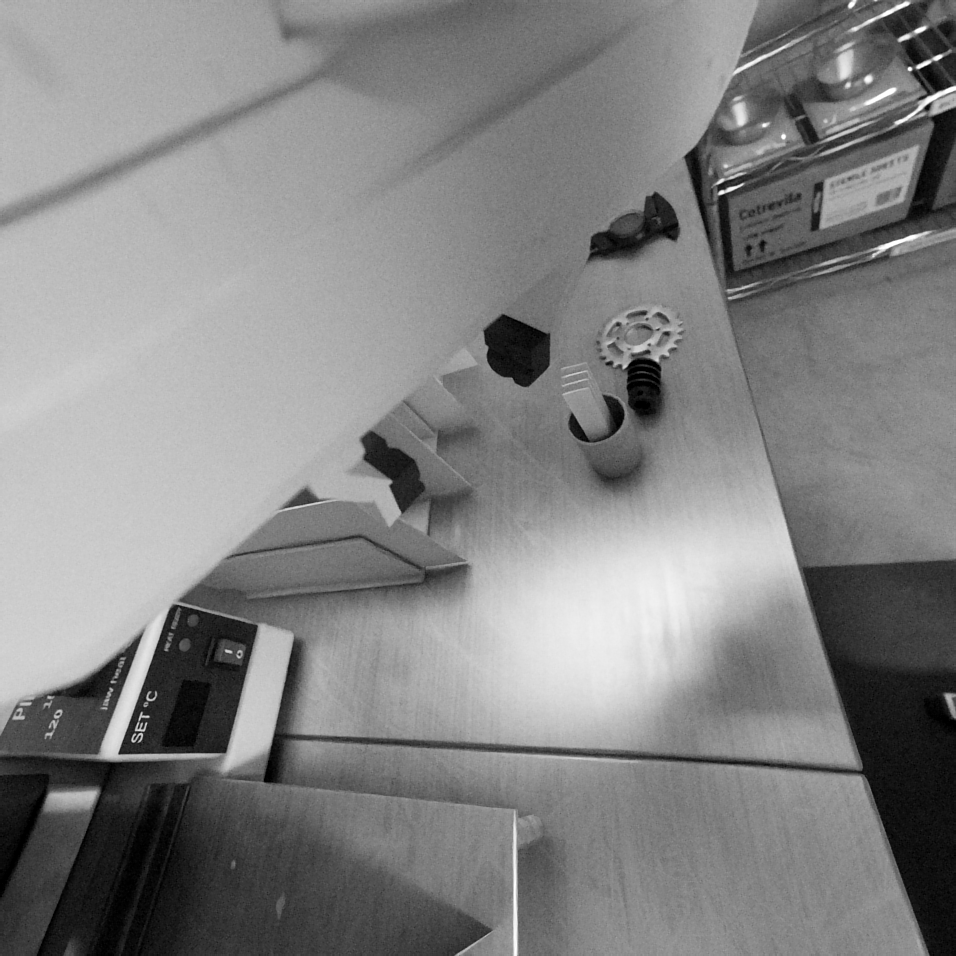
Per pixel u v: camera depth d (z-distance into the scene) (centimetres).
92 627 6.8
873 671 94.7
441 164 7.5
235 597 50.4
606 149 10.6
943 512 101.6
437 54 6.8
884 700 92.3
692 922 25.1
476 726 34.0
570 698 32.2
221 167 5.5
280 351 6.9
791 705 27.1
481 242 9.0
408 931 24.9
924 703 90.0
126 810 37.4
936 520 101.5
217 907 29.8
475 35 7.1
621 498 37.0
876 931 22.6
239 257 6.1
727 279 150.7
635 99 10.6
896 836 84.6
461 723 34.5
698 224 46.0
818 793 25.2
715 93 13.1
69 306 5.1
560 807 29.6
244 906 29.1
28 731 33.4
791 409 124.3
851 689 94.8
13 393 5.1
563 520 38.2
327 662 41.8
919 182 118.2
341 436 8.7
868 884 23.3
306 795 30.5
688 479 35.4
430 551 37.8
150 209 5.2
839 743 25.6
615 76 9.7
